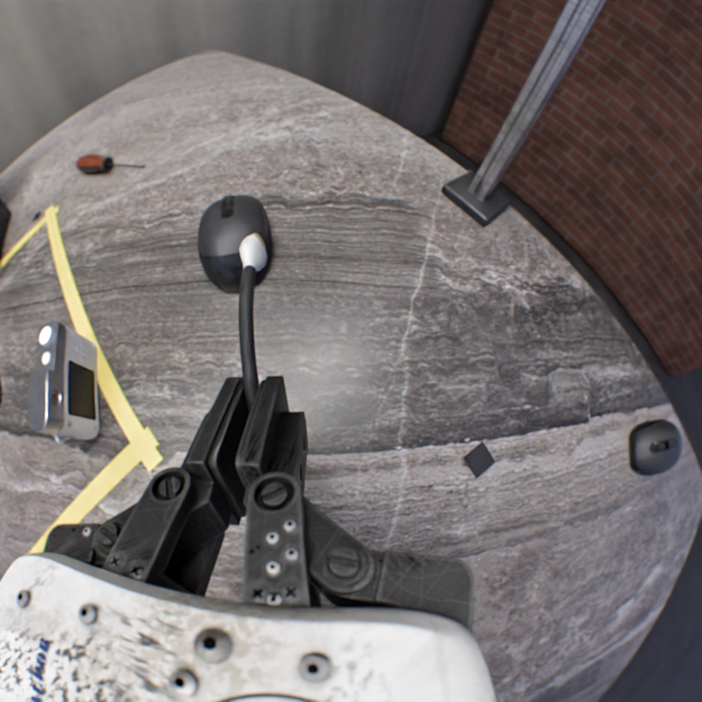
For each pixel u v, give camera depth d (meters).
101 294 0.203
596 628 0.150
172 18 0.329
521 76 0.959
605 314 0.262
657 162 0.738
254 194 0.251
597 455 0.209
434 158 0.301
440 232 0.260
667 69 0.378
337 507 0.178
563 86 0.846
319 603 0.055
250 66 0.363
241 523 0.167
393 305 0.229
